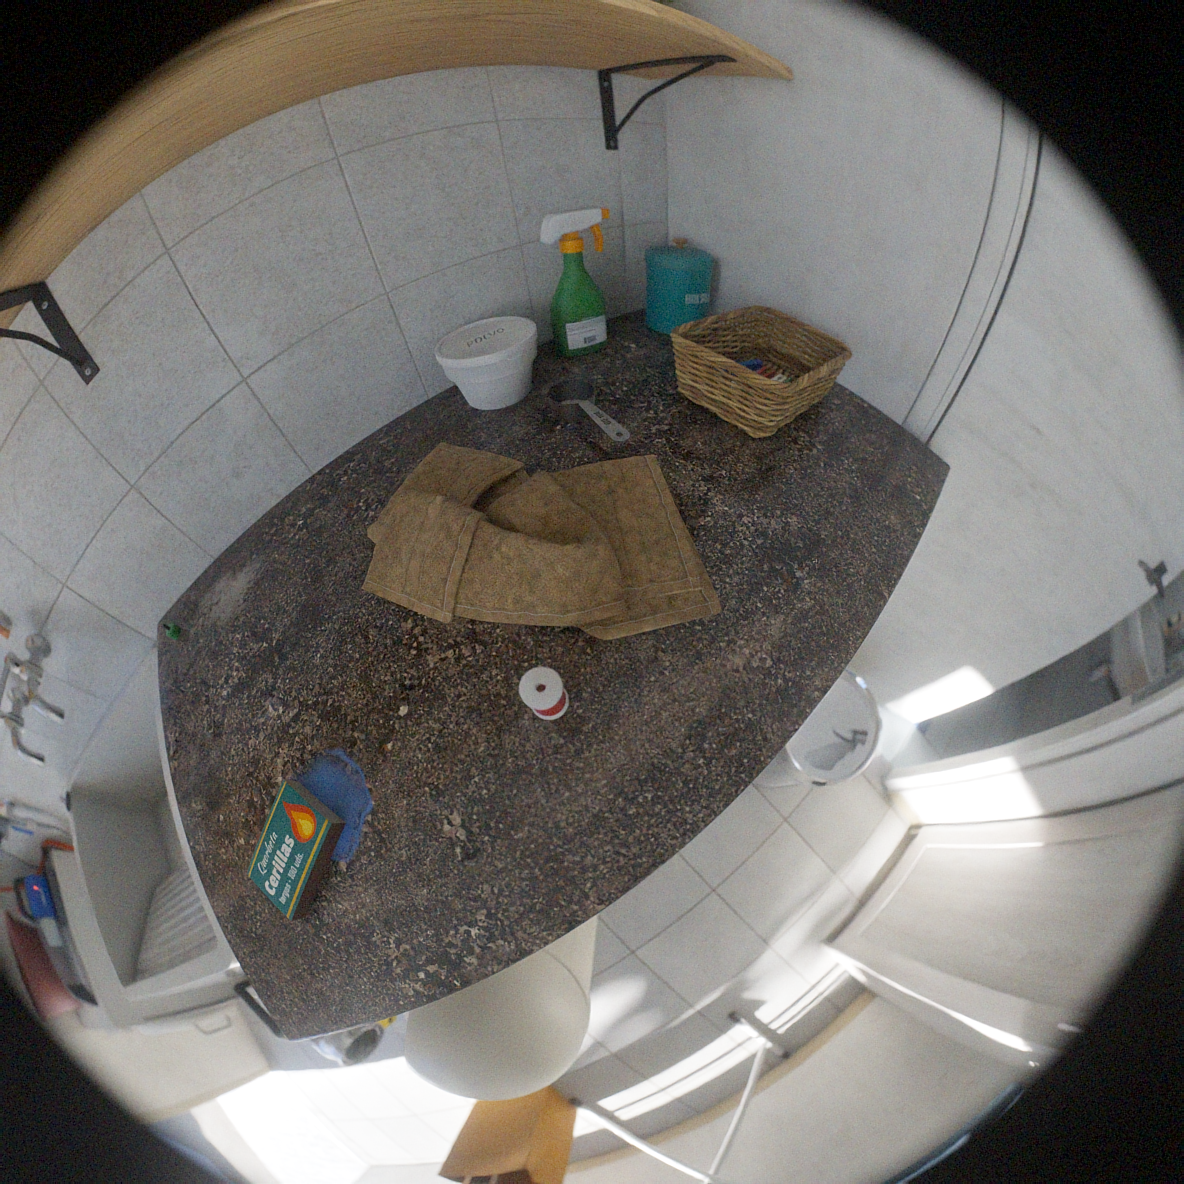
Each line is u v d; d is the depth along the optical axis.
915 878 0.587
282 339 0.295
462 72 0.118
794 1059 0.450
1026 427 0.232
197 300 0.187
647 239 0.459
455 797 0.252
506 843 0.234
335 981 0.176
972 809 0.533
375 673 0.304
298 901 0.196
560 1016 0.305
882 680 0.911
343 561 0.365
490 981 0.324
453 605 0.310
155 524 0.306
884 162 0.120
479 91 0.152
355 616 0.332
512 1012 0.287
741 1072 0.485
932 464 0.352
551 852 0.229
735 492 0.351
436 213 0.283
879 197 0.170
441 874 0.225
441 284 0.368
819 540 0.316
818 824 0.889
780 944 0.727
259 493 0.407
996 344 0.196
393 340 0.391
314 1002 0.161
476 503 0.372
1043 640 0.393
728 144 0.243
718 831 0.938
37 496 0.133
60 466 0.150
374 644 0.316
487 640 0.307
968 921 0.303
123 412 0.195
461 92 0.146
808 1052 0.445
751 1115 0.295
